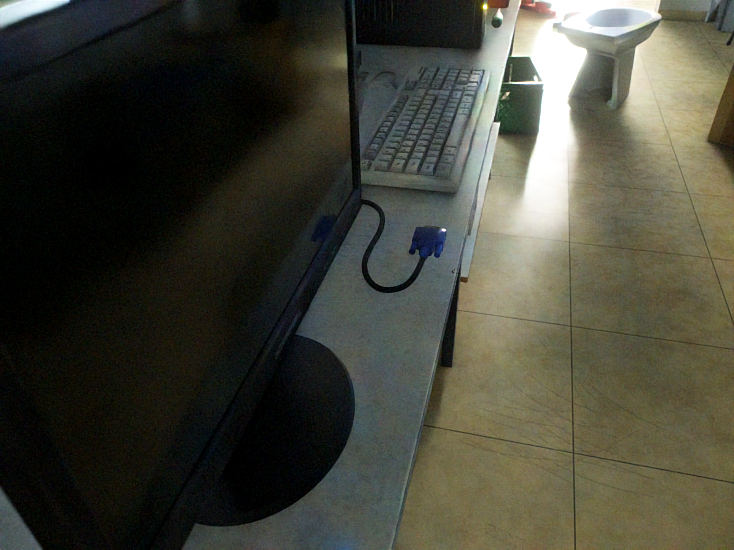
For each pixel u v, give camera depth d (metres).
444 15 1.147
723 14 3.981
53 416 0.187
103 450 0.215
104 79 0.189
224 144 0.273
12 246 0.163
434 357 0.497
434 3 1.139
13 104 0.157
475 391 1.522
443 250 0.622
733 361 1.585
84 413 0.202
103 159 0.194
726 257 1.963
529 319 1.740
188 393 0.271
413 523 1.237
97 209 0.194
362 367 0.489
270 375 0.363
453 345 1.541
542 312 1.763
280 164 0.341
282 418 0.428
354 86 0.458
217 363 0.296
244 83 0.284
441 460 1.358
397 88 0.961
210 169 0.263
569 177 2.435
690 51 3.731
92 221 0.193
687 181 2.384
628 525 1.222
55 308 0.182
